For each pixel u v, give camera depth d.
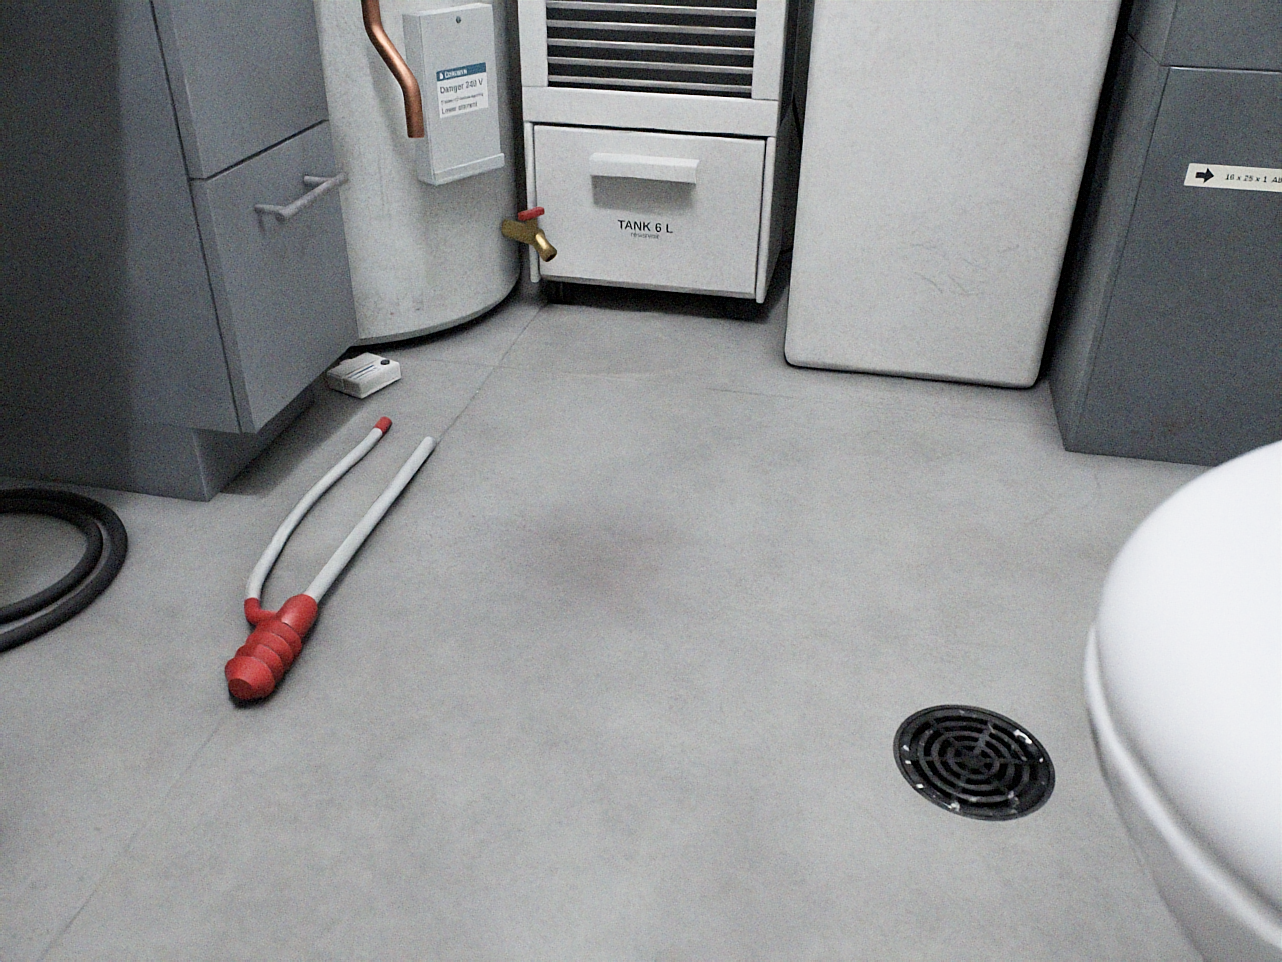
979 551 1.196
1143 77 1.211
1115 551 1.199
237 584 1.128
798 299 1.531
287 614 1.024
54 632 1.058
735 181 1.593
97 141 1.050
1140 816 0.381
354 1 1.356
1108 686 0.403
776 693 0.997
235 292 1.122
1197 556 0.413
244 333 1.147
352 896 0.804
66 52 1.009
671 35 1.541
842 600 1.117
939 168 1.398
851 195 1.439
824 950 0.770
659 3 1.522
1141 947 0.775
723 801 0.886
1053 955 0.769
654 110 1.565
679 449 1.382
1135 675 0.387
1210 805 0.344
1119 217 1.244
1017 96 1.335
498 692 0.993
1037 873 0.829
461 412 1.463
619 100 1.568
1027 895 0.812
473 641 1.054
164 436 1.223
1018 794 0.898
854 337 1.540
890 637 1.067
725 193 1.605
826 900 0.806
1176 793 0.358
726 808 0.880
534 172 1.656
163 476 1.254
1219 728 0.351
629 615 1.092
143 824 0.860
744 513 1.256
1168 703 0.369
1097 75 1.307
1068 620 1.094
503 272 1.712
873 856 0.841
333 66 1.385
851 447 1.391
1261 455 0.479
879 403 1.498
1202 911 0.359
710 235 1.643
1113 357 1.314
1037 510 1.269
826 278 1.505
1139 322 1.286
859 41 1.341
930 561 1.178
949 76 1.340
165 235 1.088
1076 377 1.371
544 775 0.908
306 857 0.833
